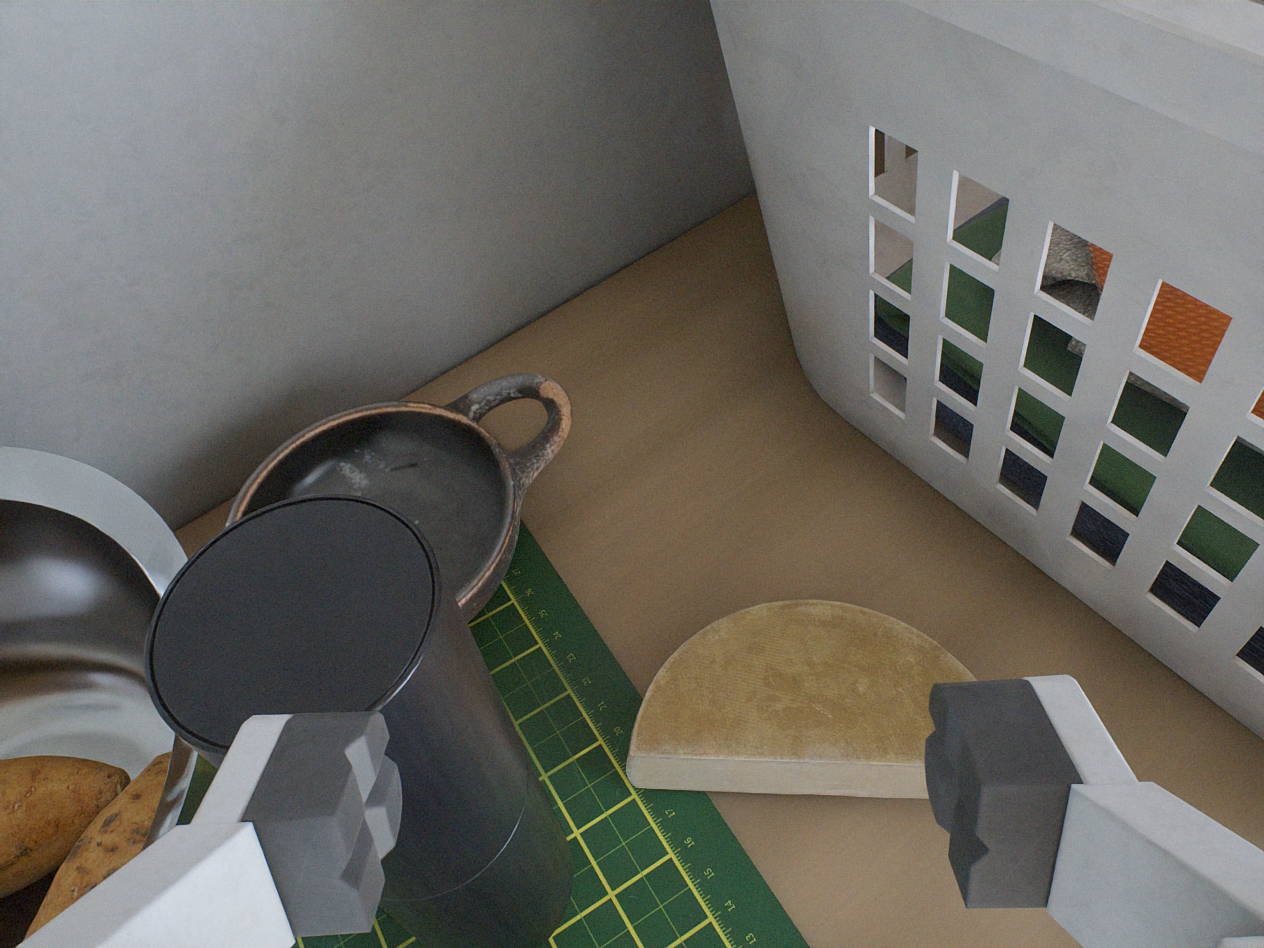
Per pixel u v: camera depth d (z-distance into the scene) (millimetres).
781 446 460
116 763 383
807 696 348
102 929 82
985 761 93
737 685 353
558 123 465
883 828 347
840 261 371
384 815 108
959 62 257
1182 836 83
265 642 188
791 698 348
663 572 422
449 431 433
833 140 324
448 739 204
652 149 515
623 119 490
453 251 472
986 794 91
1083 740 94
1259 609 304
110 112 338
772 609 374
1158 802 87
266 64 362
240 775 99
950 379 446
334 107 389
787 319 514
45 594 368
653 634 404
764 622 370
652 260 554
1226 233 225
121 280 376
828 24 289
